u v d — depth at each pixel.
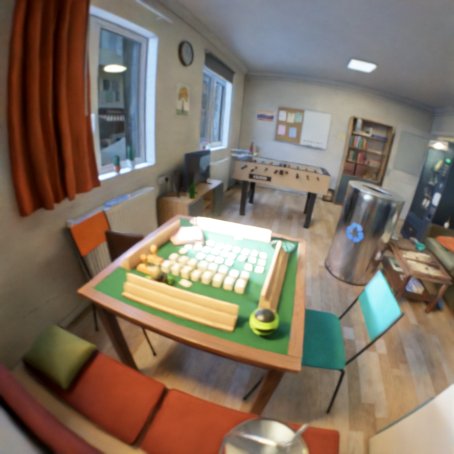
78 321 1.401
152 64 1.608
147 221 2.013
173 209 2.283
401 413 0.918
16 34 0.443
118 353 0.972
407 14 0.932
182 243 1.102
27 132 0.776
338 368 0.845
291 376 1.230
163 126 2.051
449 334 1.439
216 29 2.043
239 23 1.851
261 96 4.226
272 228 3.159
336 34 1.726
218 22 1.847
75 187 1.163
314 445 0.545
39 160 0.816
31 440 0.233
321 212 4.006
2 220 0.797
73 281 1.386
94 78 1.191
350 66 2.551
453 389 0.469
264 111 4.368
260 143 4.737
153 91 1.738
